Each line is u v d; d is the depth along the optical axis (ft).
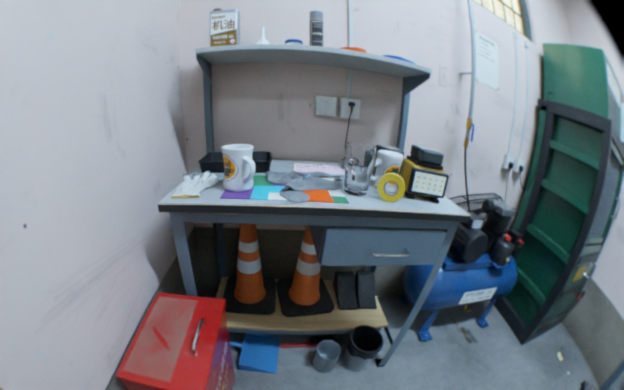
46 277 1.090
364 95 2.940
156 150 2.574
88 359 1.375
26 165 0.908
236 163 2.029
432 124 2.981
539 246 2.651
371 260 2.149
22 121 0.816
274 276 4.546
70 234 1.327
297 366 3.350
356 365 3.062
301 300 3.709
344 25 2.469
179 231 2.182
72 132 1.249
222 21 2.136
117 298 1.880
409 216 1.859
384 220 1.987
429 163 1.900
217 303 2.311
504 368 2.349
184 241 2.231
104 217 1.718
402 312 4.160
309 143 3.362
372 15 2.321
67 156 1.241
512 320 3.054
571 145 1.533
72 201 1.336
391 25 2.347
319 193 2.129
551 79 1.526
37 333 0.947
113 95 1.624
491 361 2.606
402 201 2.026
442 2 1.910
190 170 3.679
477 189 3.361
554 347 2.017
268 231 4.089
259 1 2.397
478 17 1.822
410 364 3.092
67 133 1.203
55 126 1.083
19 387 0.689
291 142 3.377
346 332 3.366
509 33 1.717
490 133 2.823
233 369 3.031
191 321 2.090
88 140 1.431
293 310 3.605
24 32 0.591
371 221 2.002
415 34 2.338
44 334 1.003
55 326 1.112
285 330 3.390
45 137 1.018
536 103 2.205
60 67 0.978
